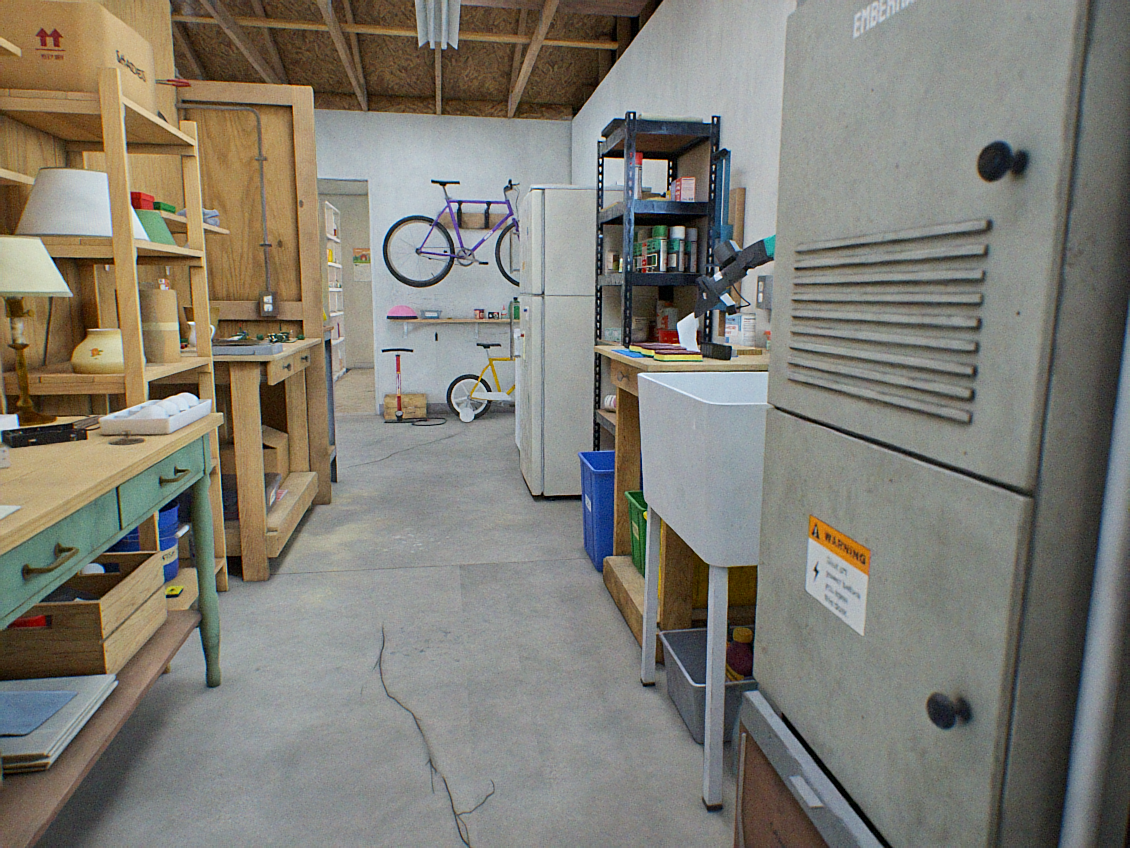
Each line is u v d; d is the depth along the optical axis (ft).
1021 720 2.221
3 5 6.123
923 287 2.527
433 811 5.232
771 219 8.820
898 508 2.690
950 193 2.384
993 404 2.216
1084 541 2.155
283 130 11.854
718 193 9.834
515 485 14.166
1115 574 2.064
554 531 11.437
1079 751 2.176
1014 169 2.095
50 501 3.844
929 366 2.483
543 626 8.162
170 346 7.820
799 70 3.361
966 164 2.310
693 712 6.012
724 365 6.792
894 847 2.755
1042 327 2.033
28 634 5.334
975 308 2.283
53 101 6.223
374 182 21.176
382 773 5.641
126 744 5.974
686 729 6.248
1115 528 2.051
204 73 19.373
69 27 6.209
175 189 11.278
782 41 8.451
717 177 9.798
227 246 11.991
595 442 12.891
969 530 2.328
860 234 2.899
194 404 6.412
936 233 2.435
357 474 14.917
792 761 3.351
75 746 4.710
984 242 2.240
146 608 6.130
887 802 2.793
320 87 20.370
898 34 2.636
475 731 6.193
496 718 6.385
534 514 12.311
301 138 11.794
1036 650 2.189
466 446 17.743
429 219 20.584
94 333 6.781
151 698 6.652
